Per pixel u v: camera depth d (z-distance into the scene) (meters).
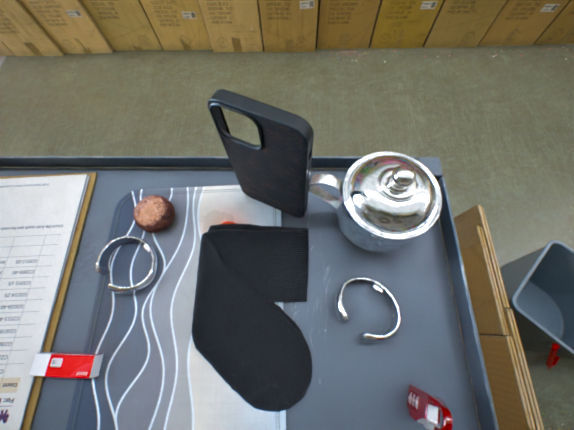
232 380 0.267
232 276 0.297
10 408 0.266
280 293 0.296
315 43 1.615
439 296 0.296
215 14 1.486
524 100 1.467
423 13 1.460
